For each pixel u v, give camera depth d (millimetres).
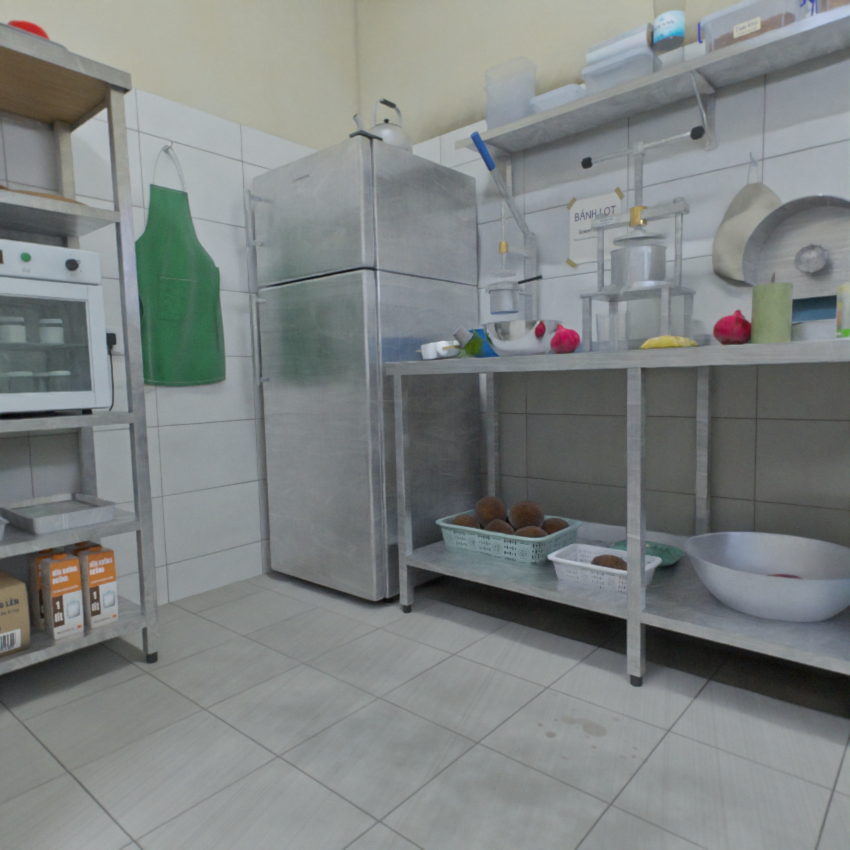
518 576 1829
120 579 2119
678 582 1746
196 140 2271
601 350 2150
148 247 2128
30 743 1395
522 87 2300
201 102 2281
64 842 1092
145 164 2134
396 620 2032
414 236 2171
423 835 1081
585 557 1874
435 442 2299
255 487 2512
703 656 1726
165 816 1147
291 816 1135
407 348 2164
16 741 1404
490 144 2228
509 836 1073
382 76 2750
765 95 1793
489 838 1070
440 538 2342
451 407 2365
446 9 2497
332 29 2731
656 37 1799
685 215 1959
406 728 1406
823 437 1764
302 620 2052
